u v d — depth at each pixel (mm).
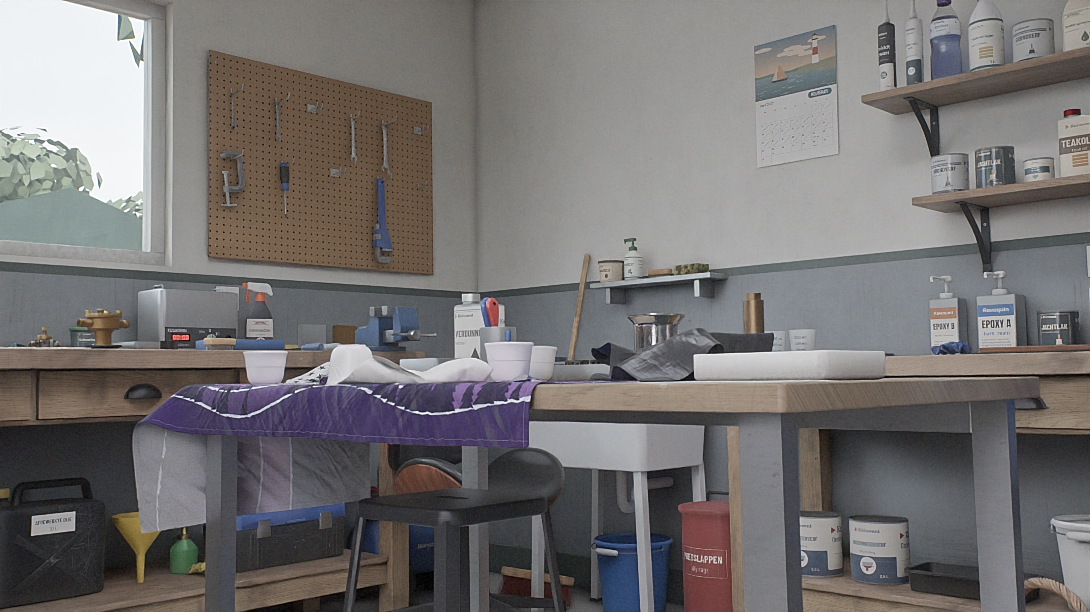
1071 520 2602
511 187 4409
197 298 3312
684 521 3245
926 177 3171
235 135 3702
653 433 3309
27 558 2742
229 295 3392
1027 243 2962
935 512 3112
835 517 2947
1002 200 2914
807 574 2930
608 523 3971
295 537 3272
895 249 3228
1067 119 2765
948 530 3084
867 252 3291
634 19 3982
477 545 2231
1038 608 2526
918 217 3183
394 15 4286
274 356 1855
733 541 2998
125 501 3369
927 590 2703
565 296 4170
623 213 3981
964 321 3028
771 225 3533
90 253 3386
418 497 1861
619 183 4001
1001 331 2904
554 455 3519
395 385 1437
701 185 3737
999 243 3014
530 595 3732
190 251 3579
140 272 3448
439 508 1698
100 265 3356
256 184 3750
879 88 3123
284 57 3895
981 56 2898
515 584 3808
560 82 4237
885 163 3262
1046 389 2445
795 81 3487
